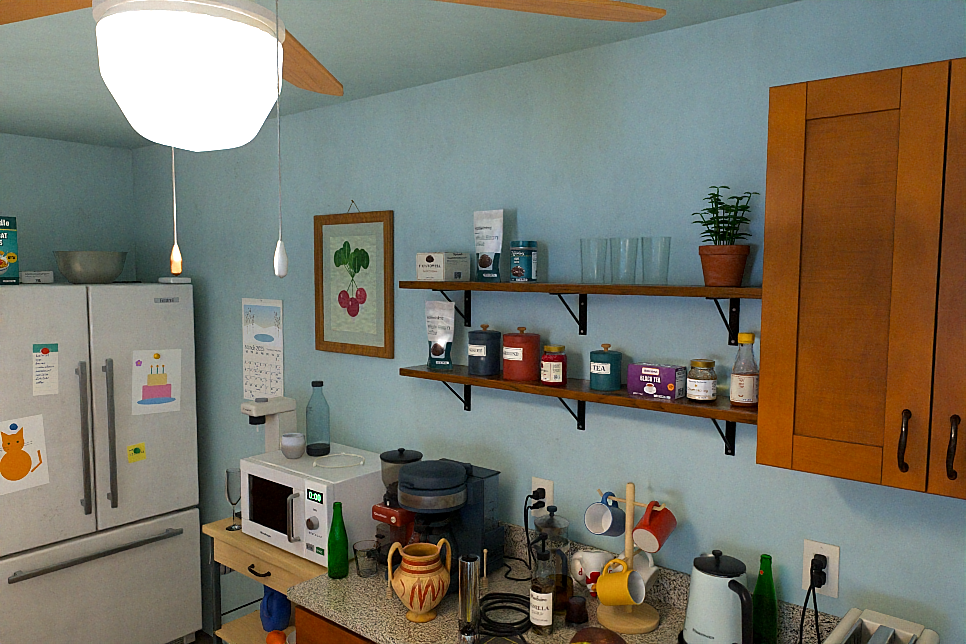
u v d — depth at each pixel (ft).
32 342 9.066
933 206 4.048
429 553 6.236
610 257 6.587
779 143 4.556
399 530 7.423
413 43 6.495
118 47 2.666
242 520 8.303
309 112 9.243
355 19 5.877
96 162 11.962
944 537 5.037
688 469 6.224
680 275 6.166
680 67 6.057
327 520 7.303
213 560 8.691
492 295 7.498
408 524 7.338
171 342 10.471
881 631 4.689
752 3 5.485
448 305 7.455
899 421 4.219
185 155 11.263
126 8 2.638
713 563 5.465
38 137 11.276
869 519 5.336
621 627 5.851
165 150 11.652
